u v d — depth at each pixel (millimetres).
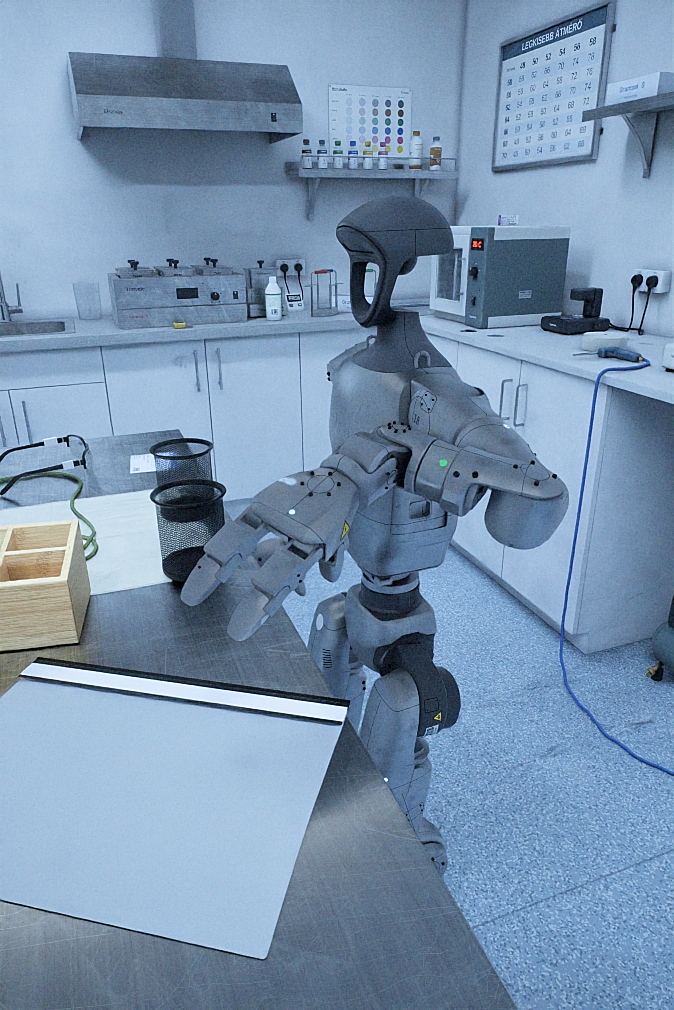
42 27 2691
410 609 1008
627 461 1962
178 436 1378
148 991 383
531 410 2175
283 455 3068
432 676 958
